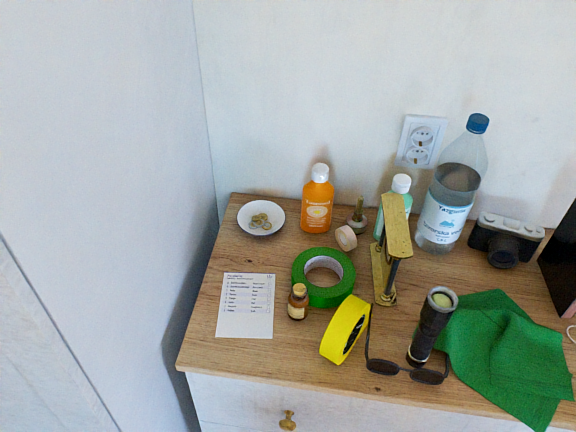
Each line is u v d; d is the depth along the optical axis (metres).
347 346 0.866
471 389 0.837
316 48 0.878
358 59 0.881
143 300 0.783
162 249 0.843
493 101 0.901
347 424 0.950
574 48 0.810
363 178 1.080
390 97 0.927
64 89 0.491
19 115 0.427
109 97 0.588
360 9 0.818
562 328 0.921
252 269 1.006
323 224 1.056
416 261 1.027
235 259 1.024
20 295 0.462
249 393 0.915
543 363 0.866
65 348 0.558
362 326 0.882
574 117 0.899
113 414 0.717
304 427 0.994
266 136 1.037
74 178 0.530
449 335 0.868
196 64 0.913
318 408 0.916
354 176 1.080
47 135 0.472
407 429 0.924
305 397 0.890
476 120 0.832
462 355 0.872
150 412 0.888
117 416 0.733
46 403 0.661
